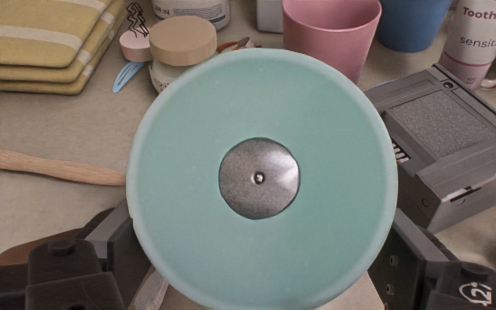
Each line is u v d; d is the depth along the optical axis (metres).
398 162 0.259
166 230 0.102
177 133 0.105
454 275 0.081
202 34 0.332
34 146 0.326
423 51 0.408
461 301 0.062
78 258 0.080
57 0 0.387
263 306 0.098
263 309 0.098
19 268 0.085
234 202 0.102
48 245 0.081
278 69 0.105
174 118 0.106
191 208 0.102
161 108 0.106
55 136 0.333
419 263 0.089
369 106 0.103
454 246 0.262
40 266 0.076
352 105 0.103
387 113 0.281
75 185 0.299
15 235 0.271
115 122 0.343
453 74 0.320
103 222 0.100
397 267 0.102
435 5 0.363
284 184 0.102
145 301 0.223
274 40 0.423
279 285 0.099
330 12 0.340
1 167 0.300
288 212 0.101
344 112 0.103
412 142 0.264
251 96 0.105
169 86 0.107
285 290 0.099
